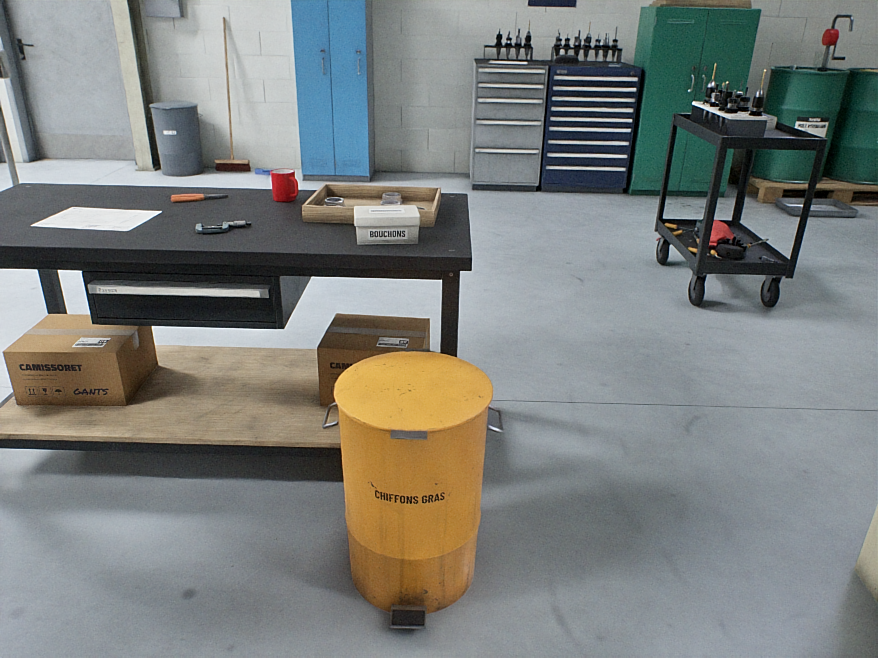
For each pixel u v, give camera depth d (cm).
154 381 244.2
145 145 628.2
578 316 353.4
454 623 175.4
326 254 183.2
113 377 224.0
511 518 212.1
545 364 304.8
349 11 553.4
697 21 529.6
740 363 309.3
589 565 194.7
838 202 561.8
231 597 181.7
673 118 395.8
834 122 565.0
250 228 202.4
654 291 387.2
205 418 223.1
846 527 211.3
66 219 206.8
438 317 348.8
